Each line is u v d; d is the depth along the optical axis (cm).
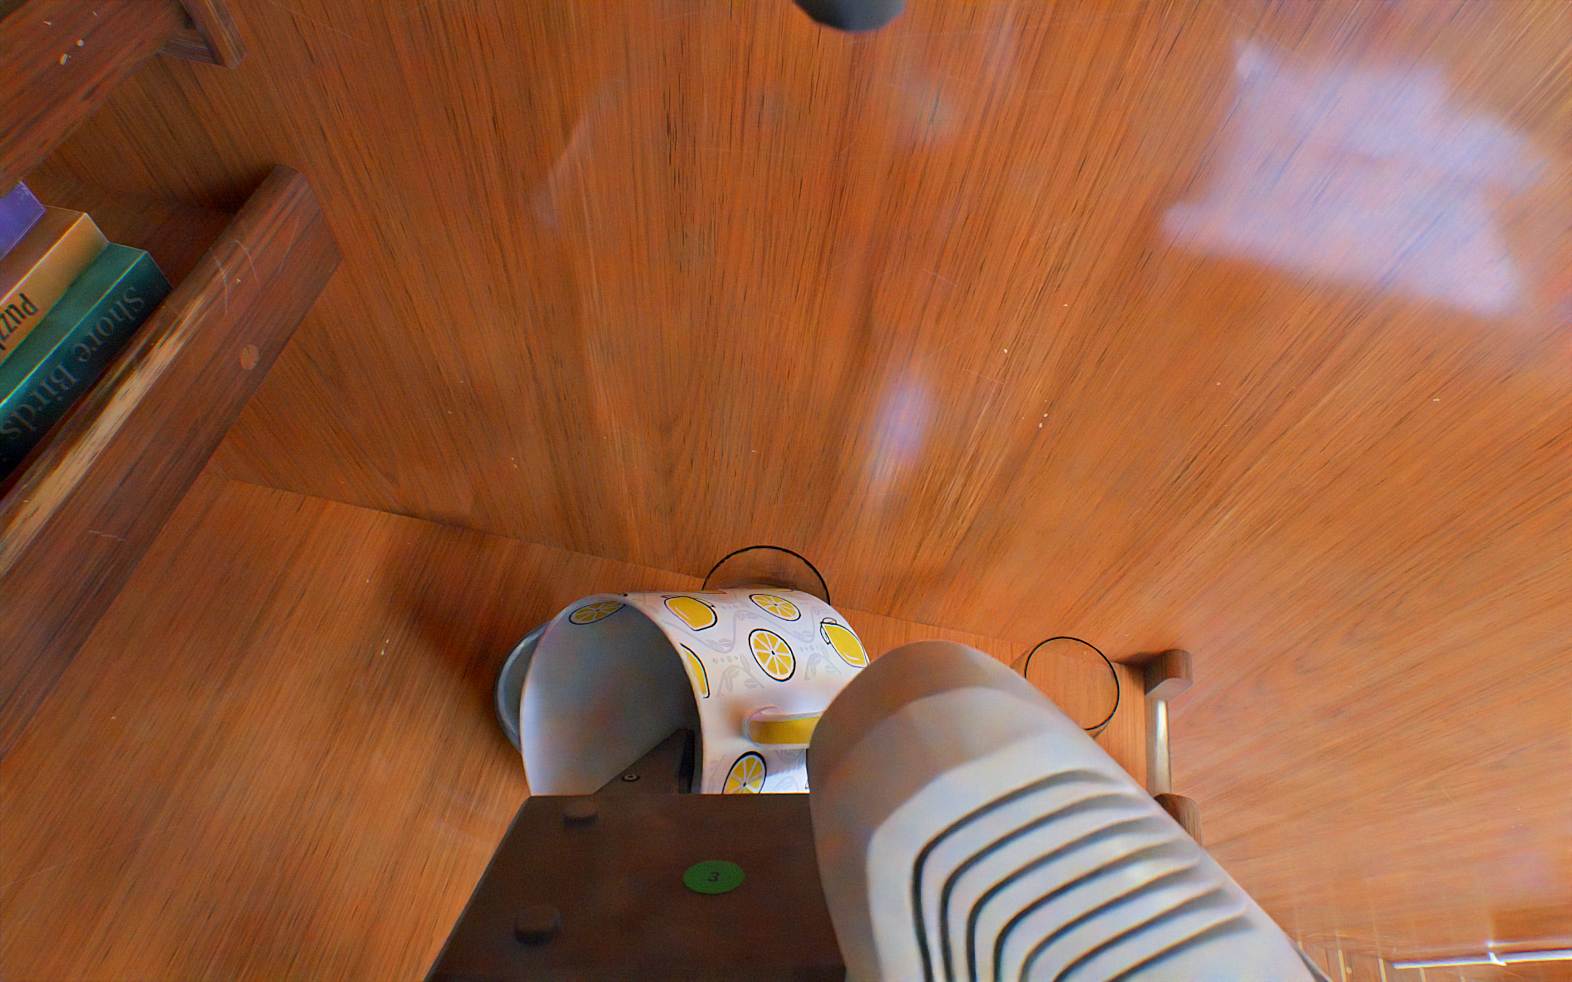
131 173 37.2
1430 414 35.8
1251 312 33.0
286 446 55.4
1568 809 69.0
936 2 25.5
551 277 38.1
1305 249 30.3
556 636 27.1
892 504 48.7
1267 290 32.0
